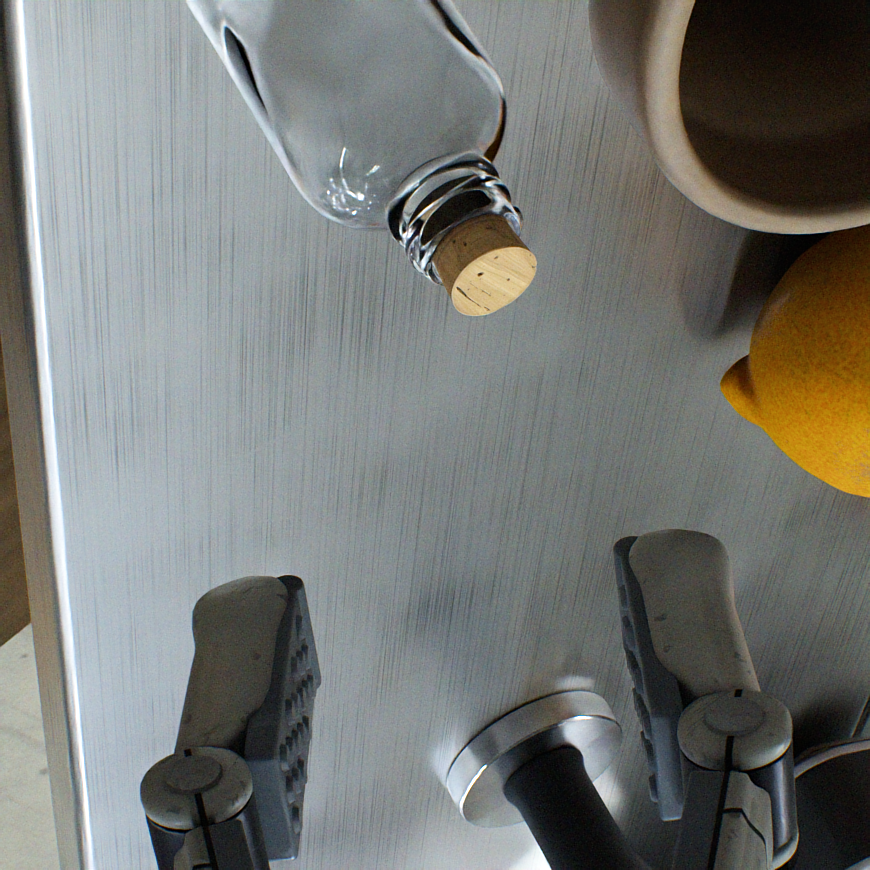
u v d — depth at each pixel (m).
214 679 0.257
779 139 0.410
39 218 0.462
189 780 0.239
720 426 0.641
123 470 0.535
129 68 0.442
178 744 0.249
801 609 0.751
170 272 0.491
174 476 0.546
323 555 0.600
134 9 0.431
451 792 0.727
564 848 0.704
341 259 0.514
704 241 0.571
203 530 0.568
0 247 0.489
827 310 0.558
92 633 0.579
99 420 0.518
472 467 0.600
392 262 0.523
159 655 0.601
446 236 0.370
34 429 0.516
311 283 0.515
